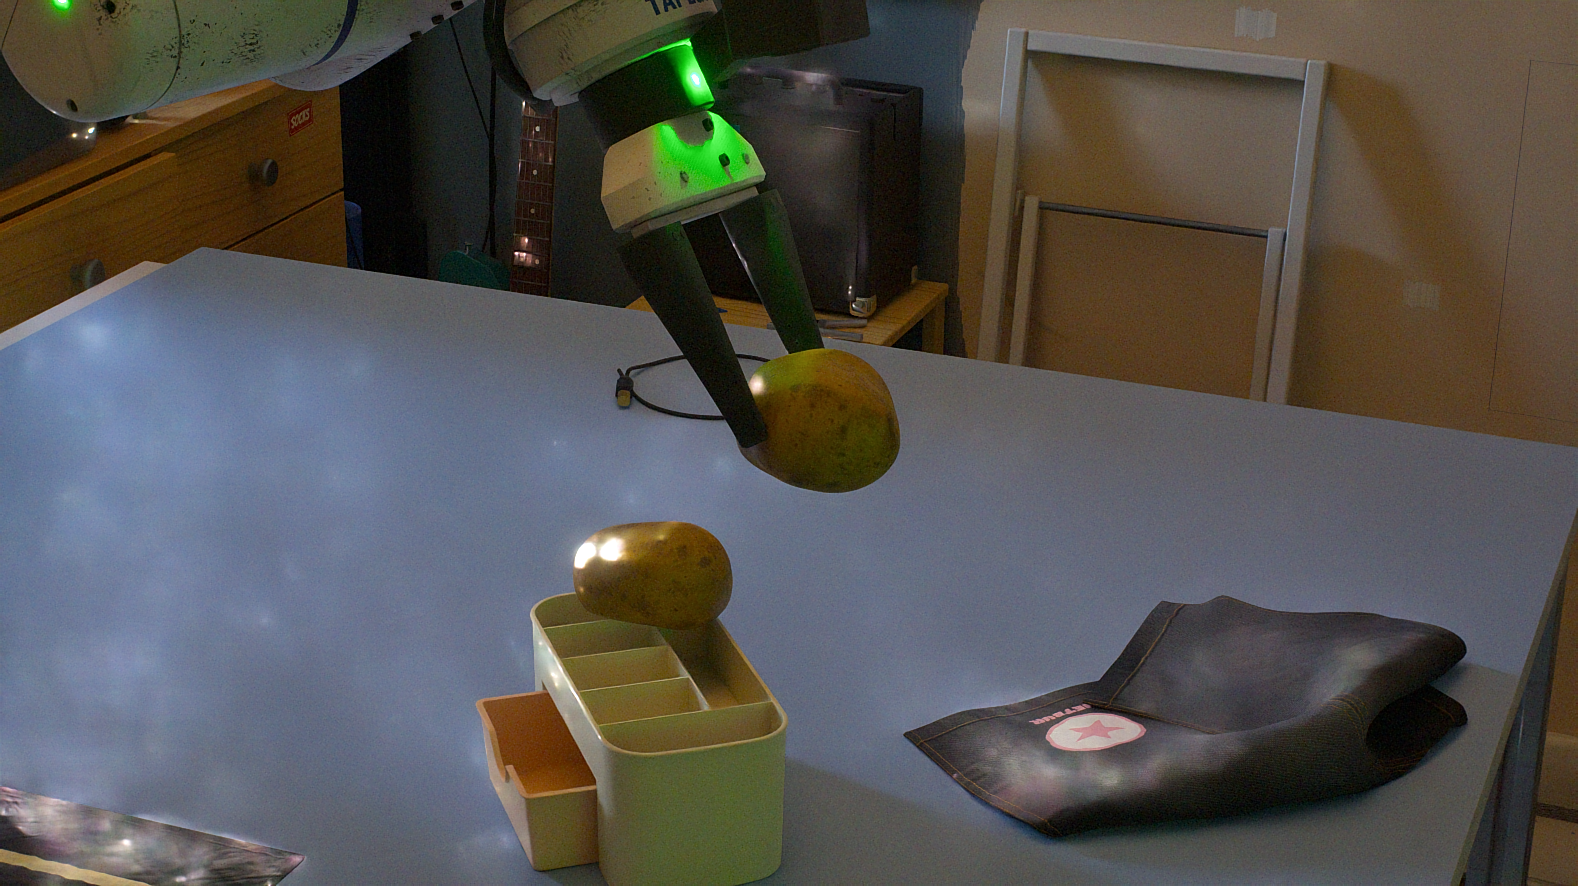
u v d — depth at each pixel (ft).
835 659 6.104
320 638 6.163
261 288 8.363
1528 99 10.327
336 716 5.822
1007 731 5.736
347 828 5.393
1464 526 6.831
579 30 4.117
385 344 7.925
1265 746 5.471
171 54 4.011
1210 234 10.974
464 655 6.096
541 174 11.454
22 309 9.252
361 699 5.895
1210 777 5.428
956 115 11.209
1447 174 10.537
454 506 6.856
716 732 5.237
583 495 6.931
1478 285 10.637
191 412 7.415
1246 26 10.634
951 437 7.327
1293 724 5.507
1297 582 6.513
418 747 5.702
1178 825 5.450
